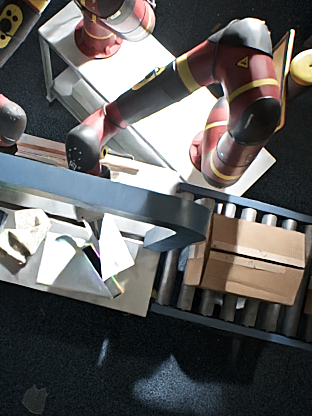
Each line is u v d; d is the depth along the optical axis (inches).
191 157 57.43
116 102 37.87
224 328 51.11
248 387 80.87
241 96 28.55
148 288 51.22
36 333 81.77
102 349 81.51
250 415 80.40
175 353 81.46
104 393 80.78
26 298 82.36
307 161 84.85
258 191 84.27
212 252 43.97
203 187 52.66
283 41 37.42
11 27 34.17
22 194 52.22
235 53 28.72
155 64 59.02
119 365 81.25
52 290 51.18
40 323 81.94
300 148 85.09
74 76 77.35
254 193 84.23
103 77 58.83
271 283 44.21
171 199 30.84
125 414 80.44
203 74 31.60
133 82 58.77
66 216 52.01
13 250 50.76
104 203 30.81
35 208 52.08
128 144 72.21
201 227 31.71
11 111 38.44
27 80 86.26
